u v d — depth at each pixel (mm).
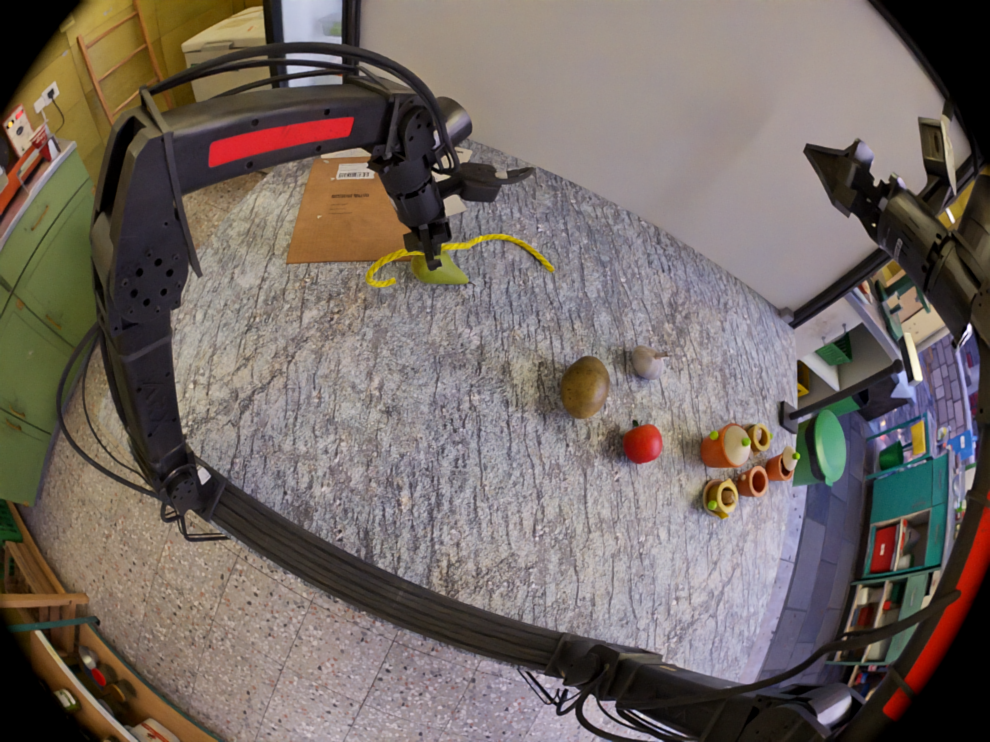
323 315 546
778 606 1246
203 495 367
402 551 448
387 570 435
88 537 816
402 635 1030
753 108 429
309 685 883
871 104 245
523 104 637
